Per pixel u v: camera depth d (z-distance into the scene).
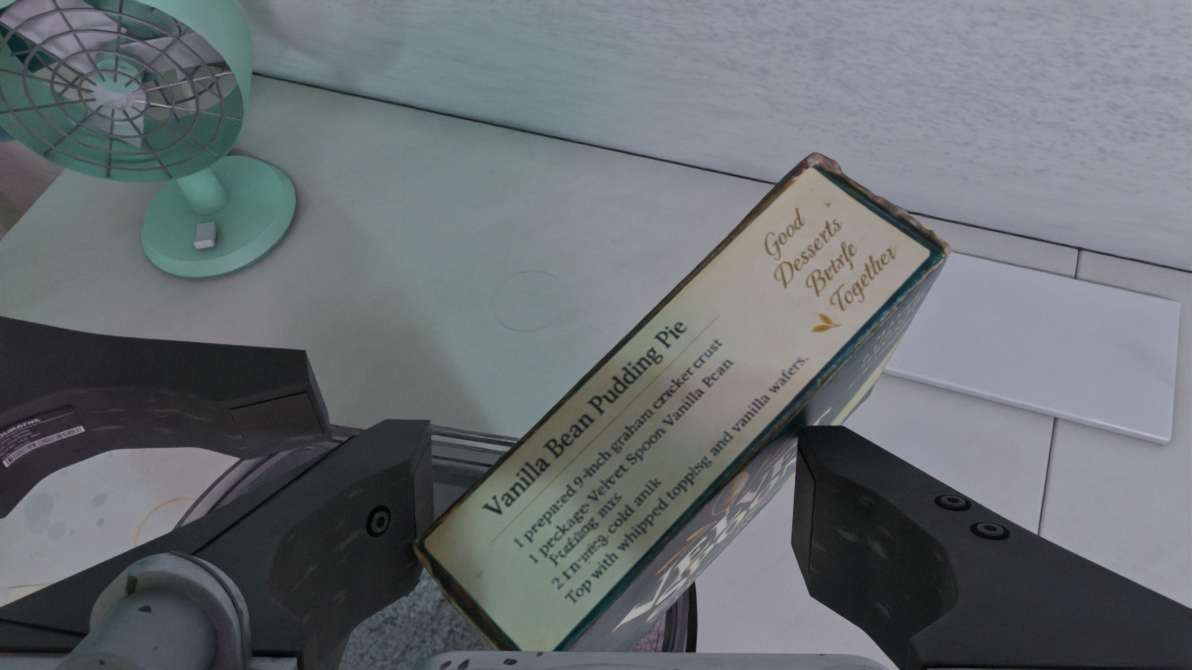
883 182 0.709
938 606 0.138
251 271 0.733
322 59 0.828
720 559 0.574
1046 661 0.110
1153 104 0.579
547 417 0.173
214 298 0.721
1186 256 0.663
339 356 0.681
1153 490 0.575
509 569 0.164
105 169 0.672
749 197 0.732
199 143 0.692
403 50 0.781
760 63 0.660
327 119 0.821
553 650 0.158
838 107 0.667
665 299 0.180
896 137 0.670
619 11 0.668
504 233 0.732
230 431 0.217
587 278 0.701
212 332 0.703
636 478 0.168
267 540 0.136
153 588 0.103
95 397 0.210
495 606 0.162
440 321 0.691
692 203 0.733
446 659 0.090
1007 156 0.649
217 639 0.105
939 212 0.713
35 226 0.779
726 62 0.671
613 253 0.712
